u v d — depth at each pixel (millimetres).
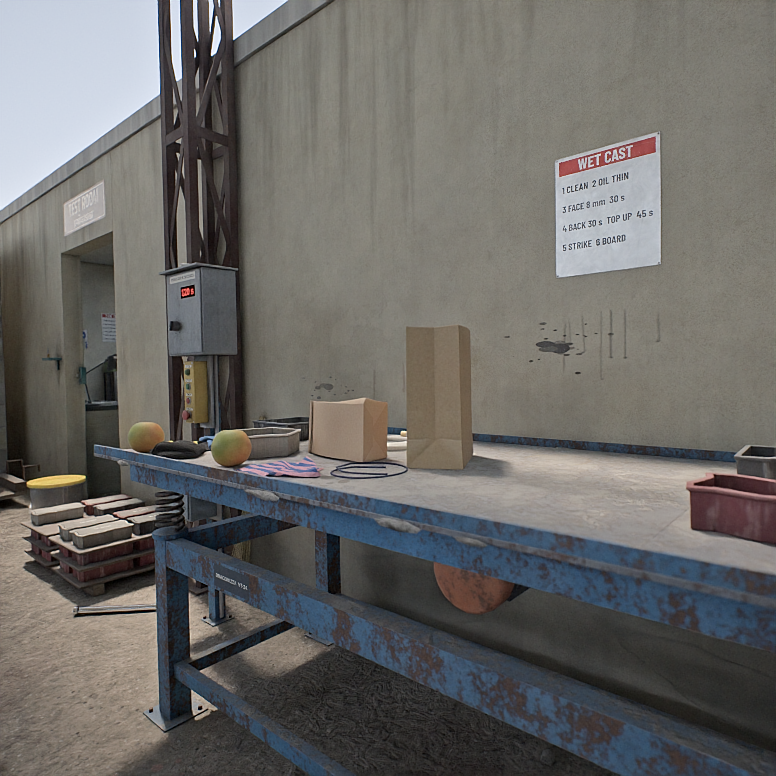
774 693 1354
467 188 1890
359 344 2257
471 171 1877
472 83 1863
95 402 5106
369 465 1395
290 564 2606
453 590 1137
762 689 1371
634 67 1521
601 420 1613
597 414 1620
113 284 7700
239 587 1372
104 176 3848
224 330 2178
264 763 1455
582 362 1645
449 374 1322
